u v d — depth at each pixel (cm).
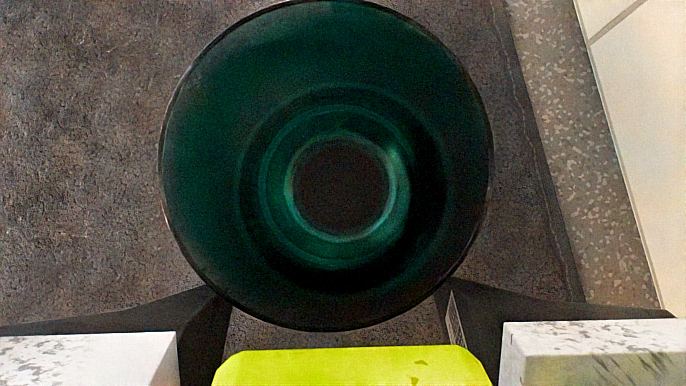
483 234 21.5
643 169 20.2
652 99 18.6
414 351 6.8
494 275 21.3
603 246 21.7
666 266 20.3
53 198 22.1
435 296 15.7
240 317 21.5
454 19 22.1
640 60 18.7
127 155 22.1
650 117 18.9
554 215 21.4
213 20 22.4
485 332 11.0
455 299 13.4
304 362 6.6
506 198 21.5
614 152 21.9
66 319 10.8
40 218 22.0
